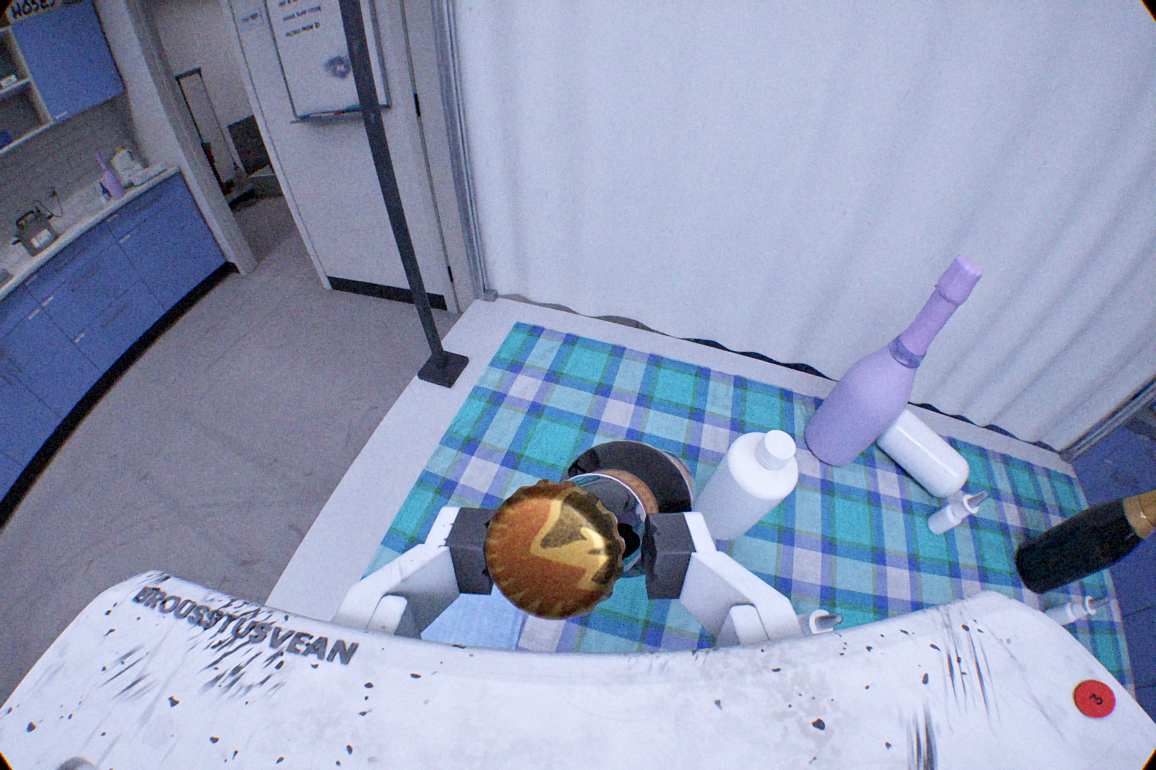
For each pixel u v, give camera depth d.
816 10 0.259
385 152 0.324
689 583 0.086
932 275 0.409
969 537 0.398
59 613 0.764
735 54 0.318
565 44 0.367
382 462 0.476
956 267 0.270
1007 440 0.507
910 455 0.441
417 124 1.244
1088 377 0.365
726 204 0.457
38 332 1.063
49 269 1.058
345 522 0.419
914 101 0.282
